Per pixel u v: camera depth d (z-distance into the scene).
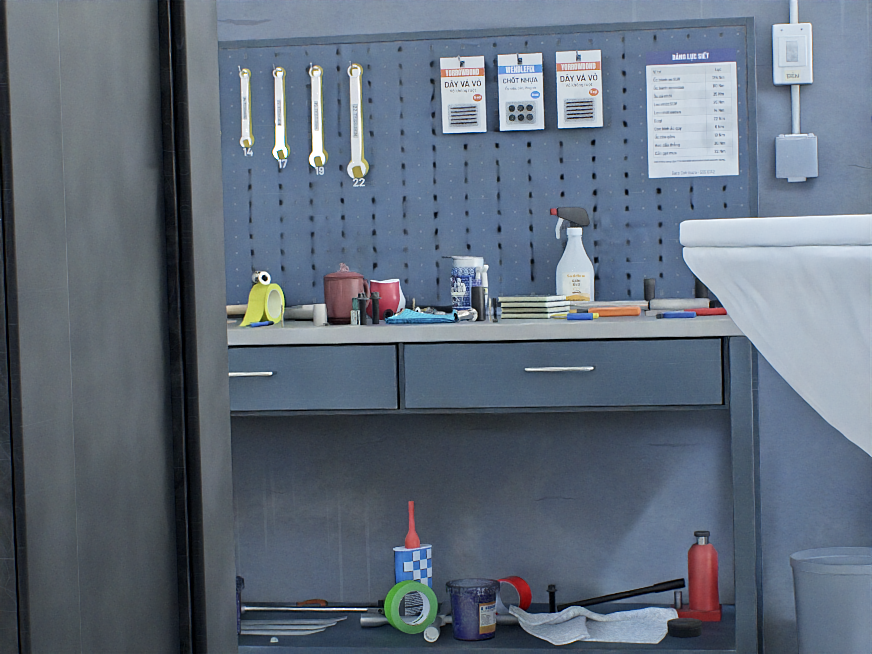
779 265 3.050
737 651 4.338
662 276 4.985
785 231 3.022
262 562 5.199
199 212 1.167
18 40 0.903
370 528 5.145
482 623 4.545
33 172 0.918
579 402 4.374
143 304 1.111
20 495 0.899
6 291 0.895
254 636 4.678
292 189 5.072
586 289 4.787
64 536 0.947
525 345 4.388
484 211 4.990
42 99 0.930
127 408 1.082
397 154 5.021
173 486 1.157
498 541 5.090
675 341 4.331
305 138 5.059
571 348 4.371
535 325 4.370
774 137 4.921
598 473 5.037
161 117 1.149
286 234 5.080
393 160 5.023
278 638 4.647
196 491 1.159
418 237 5.022
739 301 3.206
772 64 4.912
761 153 4.928
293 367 4.480
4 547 0.902
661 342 4.337
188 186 1.151
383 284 4.690
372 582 5.152
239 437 5.193
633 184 4.924
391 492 5.131
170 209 1.154
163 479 1.140
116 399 1.065
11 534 0.901
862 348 3.068
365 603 5.058
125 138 1.087
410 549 4.814
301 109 5.057
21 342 0.900
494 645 4.499
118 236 1.073
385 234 5.036
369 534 5.147
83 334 1.019
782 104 4.913
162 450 1.139
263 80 5.070
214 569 1.182
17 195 0.899
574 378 4.373
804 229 2.998
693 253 3.252
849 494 4.933
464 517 5.102
